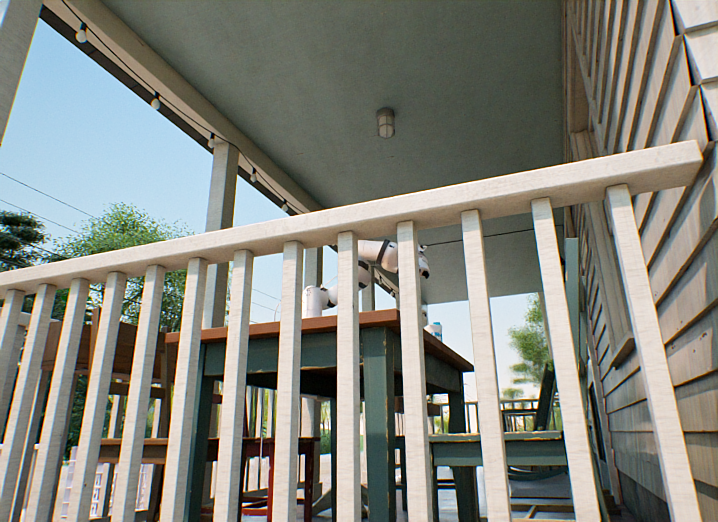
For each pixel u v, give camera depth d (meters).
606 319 2.393
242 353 1.013
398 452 5.589
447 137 3.417
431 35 2.538
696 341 0.998
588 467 0.713
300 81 2.852
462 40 2.573
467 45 2.607
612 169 0.814
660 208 1.127
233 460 0.934
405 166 3.776
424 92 2.963
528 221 4.788
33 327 1.259
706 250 0.869
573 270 1.150
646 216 1.278
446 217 0.949
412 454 0.811
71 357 1.196
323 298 1.953
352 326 0.929
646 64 1.049
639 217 1.347
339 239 1.001
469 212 0.915
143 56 2.519
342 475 0.842
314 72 2.784
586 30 1.788
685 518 0.651
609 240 2.486
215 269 2.847
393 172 3.859
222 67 2.730
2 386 1.272
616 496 2.981
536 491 3.705
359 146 3.506
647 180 0.821
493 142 3.483
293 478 0.889
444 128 3.316
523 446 1.084
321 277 4.183
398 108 3.105
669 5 0.859
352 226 0.982
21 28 1.894
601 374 3.158
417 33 2.524
